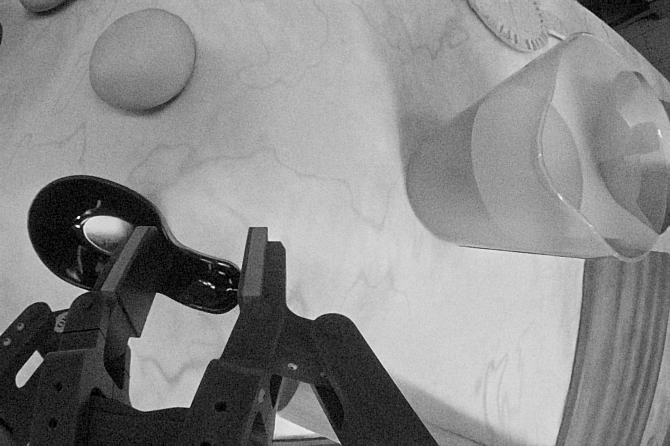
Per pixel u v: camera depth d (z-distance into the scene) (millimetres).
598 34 294
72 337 65
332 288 190
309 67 188
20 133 132
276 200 182
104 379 65
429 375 207
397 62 206
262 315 81
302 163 186
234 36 175
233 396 59
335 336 80
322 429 150
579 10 285
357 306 194
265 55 181
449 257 213
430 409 207
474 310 219
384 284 199
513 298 230
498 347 225
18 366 55
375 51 202
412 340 204
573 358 254
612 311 254
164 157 163
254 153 178
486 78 229
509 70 238
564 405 252
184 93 166
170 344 162
